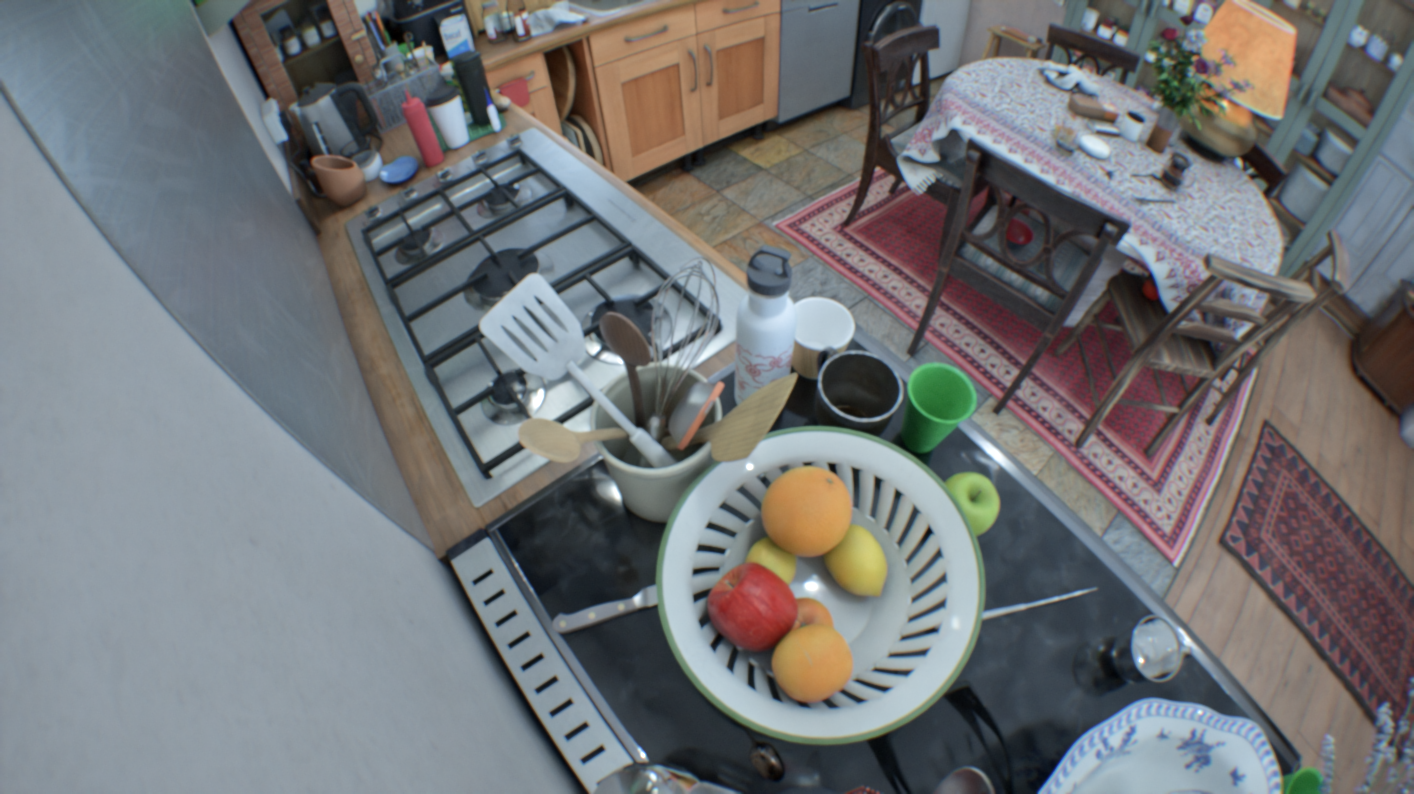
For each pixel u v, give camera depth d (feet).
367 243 3.372
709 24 6.782
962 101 5.147
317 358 2.040
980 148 4.050
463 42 5.281
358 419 2.193
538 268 3.126
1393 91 2.966
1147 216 3.935
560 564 2.039
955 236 4.926
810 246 7.438
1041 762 1.413
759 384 2.142
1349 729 2.596
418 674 1.215
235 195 1.844
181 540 0.637
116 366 0.655
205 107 1.822
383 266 3.415
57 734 0.247
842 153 8.859
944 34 9.650
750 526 1.852
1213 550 4.309
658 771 0.989
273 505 1.029
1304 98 4.355
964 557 1.535
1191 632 1.552
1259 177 4.398
